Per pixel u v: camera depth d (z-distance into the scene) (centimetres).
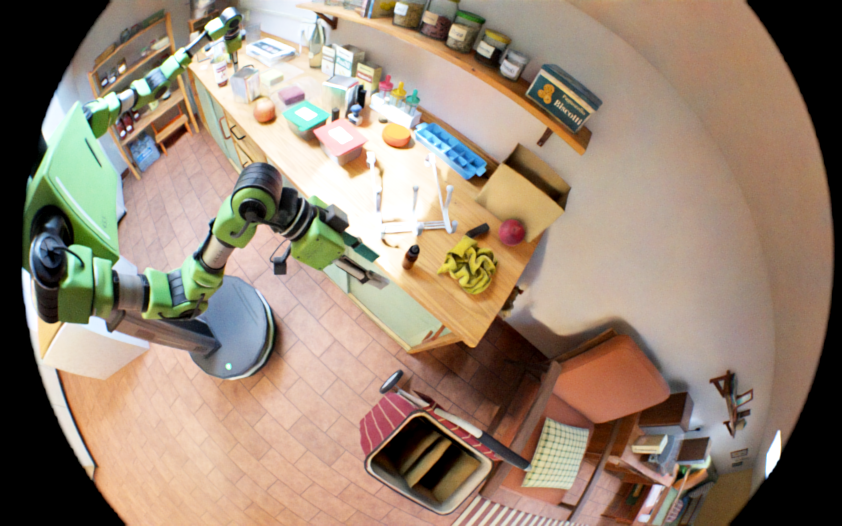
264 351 99.8
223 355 85.2
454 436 62.7
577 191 72.6
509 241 70.4
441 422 63.5
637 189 57.1
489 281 63.6
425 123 84.9
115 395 49.9
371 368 127.7
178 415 74.5
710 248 45.3
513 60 56.5
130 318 32.9
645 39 25.0
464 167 83.6
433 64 72.0
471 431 45.0
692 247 50.9
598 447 94.1
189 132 146.4
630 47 32.9
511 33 50.3
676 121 36.5
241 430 88.8
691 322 62.0
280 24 90.0
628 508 91.4
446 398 130.9
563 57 47.2
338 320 133.9
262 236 139.8
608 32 34.0
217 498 57.5
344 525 78.1
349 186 68.5
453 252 64.2
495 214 77.5
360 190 68.9
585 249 84.1
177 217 122.7
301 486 84.6
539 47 49.1
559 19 39.5
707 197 39.7
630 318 86.1
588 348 95.0
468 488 56.6
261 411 98.4
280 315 124.8
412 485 55.6
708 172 36.1
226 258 31.6
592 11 30.8
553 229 88.9
